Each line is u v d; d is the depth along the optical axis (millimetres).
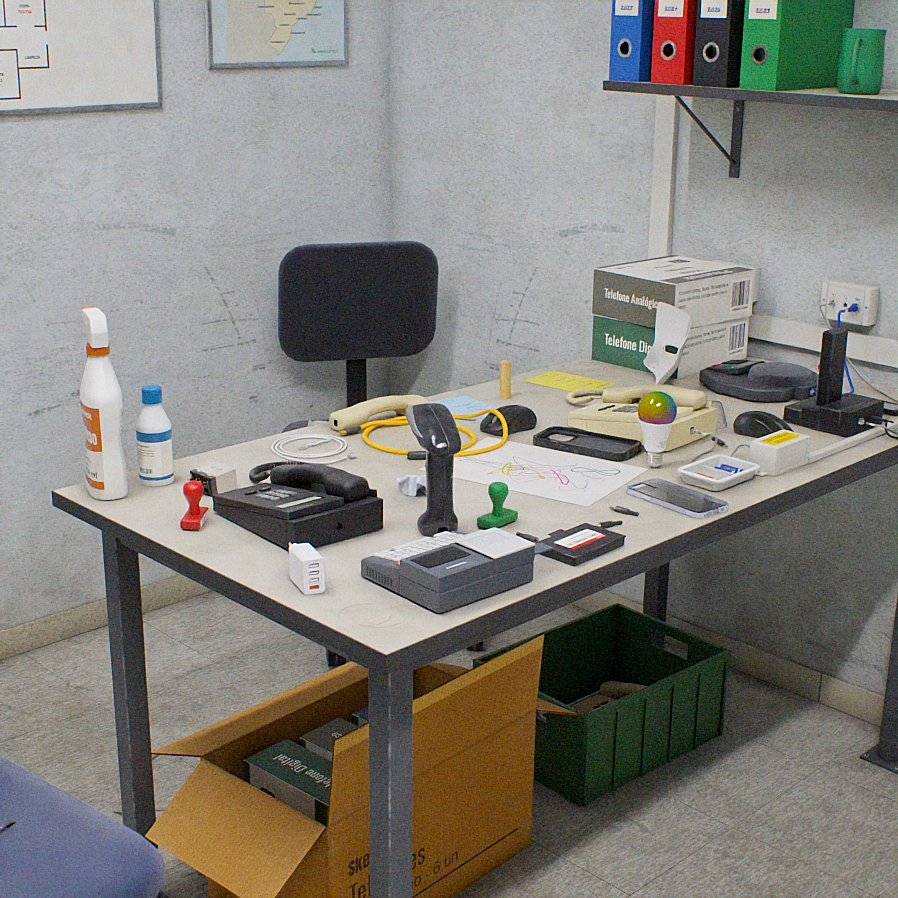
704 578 3193
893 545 2821
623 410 2365
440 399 2577
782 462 2188
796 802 2644
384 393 3835
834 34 2590
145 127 3120
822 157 2753
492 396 2601
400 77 3562
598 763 2614
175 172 3202
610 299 2811
